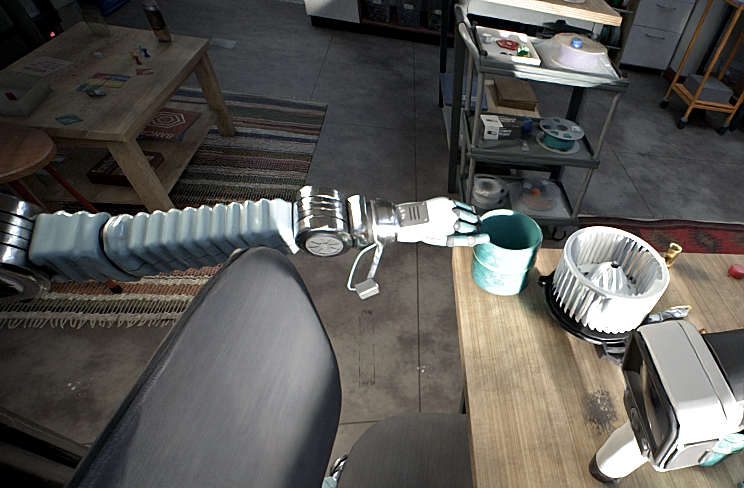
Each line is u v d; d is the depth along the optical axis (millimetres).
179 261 458
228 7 3160
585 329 590
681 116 3539
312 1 3077
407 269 1694
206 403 292
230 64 2561
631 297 526
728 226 2434
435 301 1609
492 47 1417
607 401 575
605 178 2541
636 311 546
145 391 258
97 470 226
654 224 2289
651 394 320
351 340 1418
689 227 2337
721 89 3200
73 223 417
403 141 2359
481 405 534
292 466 433
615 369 617
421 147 2354
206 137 2008
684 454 307
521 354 601
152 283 1405
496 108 2389
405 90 2807
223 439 306
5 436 326
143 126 1405
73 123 1234
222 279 330
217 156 1928
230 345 319
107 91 1378
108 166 1495
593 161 1646
